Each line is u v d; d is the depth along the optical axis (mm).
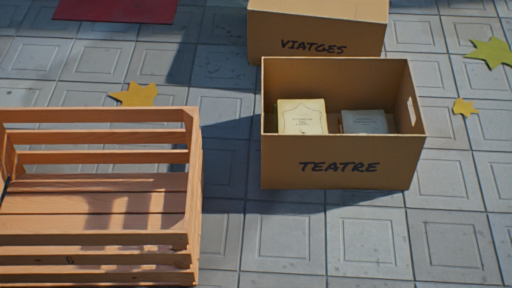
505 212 1423
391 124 1609
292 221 1404
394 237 1374
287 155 1363
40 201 1430
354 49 1654
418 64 1781
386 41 1854
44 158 1449
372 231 1385
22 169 1475
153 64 1778
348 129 1527
